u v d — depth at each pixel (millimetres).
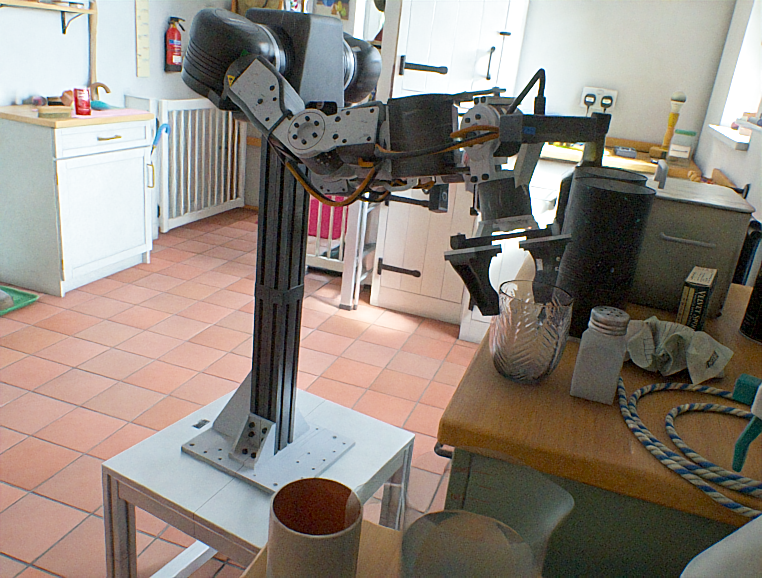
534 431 644
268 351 1173
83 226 3019
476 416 658
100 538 1652
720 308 1004
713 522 602
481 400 690
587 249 827
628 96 2928
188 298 3163
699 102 2847
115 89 3604
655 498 600
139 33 3674
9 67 2955
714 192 1058
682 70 2831
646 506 618
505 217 711
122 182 3205
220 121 4635
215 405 1396
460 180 1167
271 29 937
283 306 1133
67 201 2885
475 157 718
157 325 2840
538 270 782
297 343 1205
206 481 1160
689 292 870
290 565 544
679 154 2571
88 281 3192
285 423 1242
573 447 624
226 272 3552
